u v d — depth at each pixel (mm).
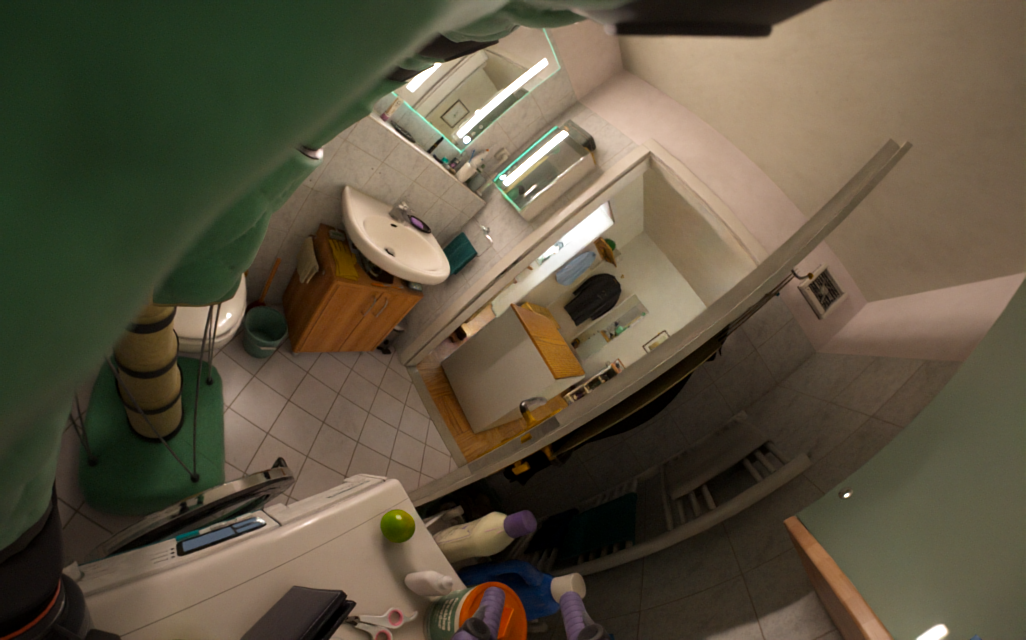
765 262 340
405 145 985
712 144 1076
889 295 605
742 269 1988
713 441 791
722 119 964
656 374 395
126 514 265
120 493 250
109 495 225
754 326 995
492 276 1528
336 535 286
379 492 390
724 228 1071
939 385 243
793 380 851
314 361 1246
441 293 1692
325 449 1022
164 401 361
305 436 979
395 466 1269
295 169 230
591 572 613
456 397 2061
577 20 63
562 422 466
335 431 1121
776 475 459
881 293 644
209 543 171
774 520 410
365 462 1148
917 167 297
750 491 483
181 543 154
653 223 3397
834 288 824
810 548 177
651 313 3993
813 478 414
